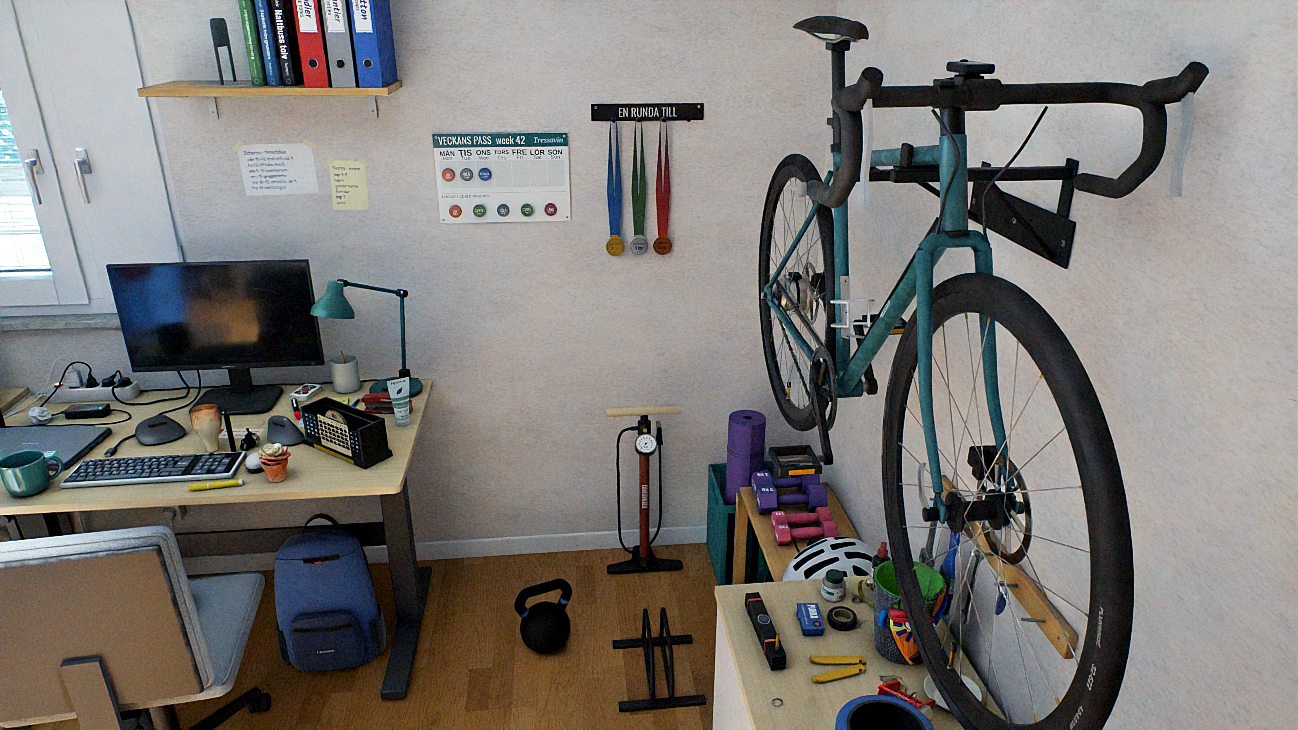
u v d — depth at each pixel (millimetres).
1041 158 1517
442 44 2483
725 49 2578
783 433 3107
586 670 2617
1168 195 1206
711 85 2614
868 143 1037
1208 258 1136
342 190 2605
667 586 2994
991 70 1182
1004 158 1643
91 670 1762
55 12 2355
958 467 1889
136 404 2601
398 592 2710
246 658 2655
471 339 2833
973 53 1747
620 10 2503
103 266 2625
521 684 2561
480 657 2665
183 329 2506
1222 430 1124
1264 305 1049
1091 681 971
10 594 1659
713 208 2760
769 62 2608
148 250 2623
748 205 2770
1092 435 954
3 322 2609
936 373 1981
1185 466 1194
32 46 2391
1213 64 1114
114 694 1817
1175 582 1223
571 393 2949
